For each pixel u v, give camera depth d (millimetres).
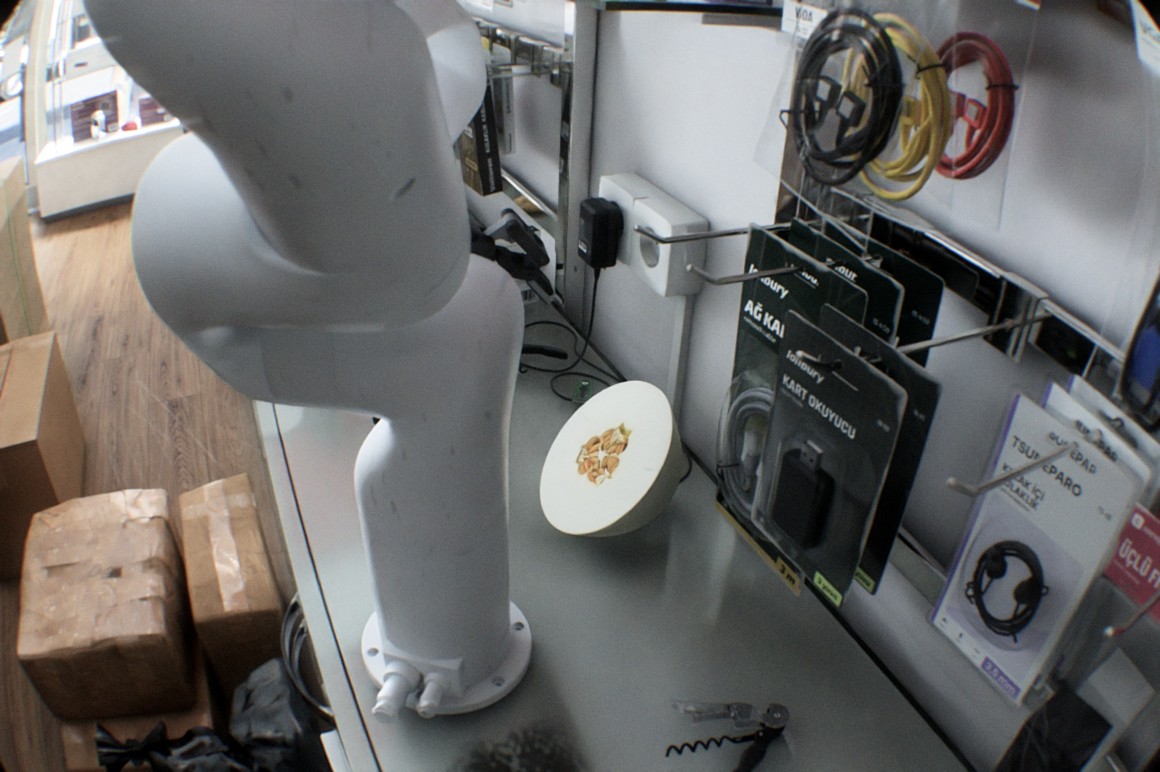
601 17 889
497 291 428
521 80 1144
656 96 823
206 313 345
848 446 415
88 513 1539
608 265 879
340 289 321
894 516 430
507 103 1095
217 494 1706
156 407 2546
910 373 396
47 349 2035
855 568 432
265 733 1215
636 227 513
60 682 1253
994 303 463
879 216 545
